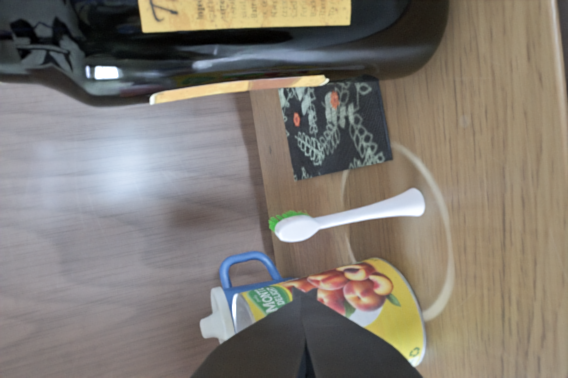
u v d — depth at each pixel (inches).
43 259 18.82
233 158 22.37
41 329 18.44
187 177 21.44
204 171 21.77
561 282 5.78
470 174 7.11
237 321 10.21
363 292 9.13
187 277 20.81
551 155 5.61
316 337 3.54
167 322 20.23
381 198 9.97
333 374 2.81
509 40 5.93
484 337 7.41
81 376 18.71
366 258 11.18
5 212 18.56
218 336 15.34
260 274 22.05
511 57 5.95
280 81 6.59
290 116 14.55
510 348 6.86
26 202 18.89
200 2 5.15
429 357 9.13
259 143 19.05
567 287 5.70
